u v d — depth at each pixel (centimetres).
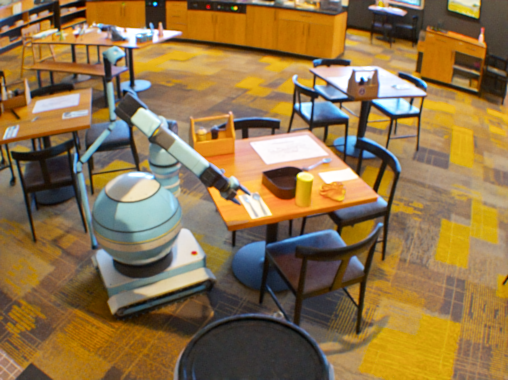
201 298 267.6
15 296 256.0
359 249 199.3
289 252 234.7
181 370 114.3
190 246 275.9
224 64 680.9
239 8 715.0
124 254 230.0
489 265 294.4
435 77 650.8
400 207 356.7
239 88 584.2
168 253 257.4
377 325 250.7
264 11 698.9
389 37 878.3
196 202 354.7
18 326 235.1
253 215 213.9
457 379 212.3
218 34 759.6
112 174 388.5
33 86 612.7
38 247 299.4
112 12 834.4
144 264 242.6
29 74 672.8
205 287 271.0
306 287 213.2
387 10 869.2
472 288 274.7
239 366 117.8
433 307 261.6
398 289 276.3
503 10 566.4
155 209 228.4
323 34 675.4
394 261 299.7
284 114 511.7
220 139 259.8
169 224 234.3
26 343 225.1
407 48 870.3
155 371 220.1
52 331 235.9
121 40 520.8
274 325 130.9
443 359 225.8
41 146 408.0
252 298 269.1
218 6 729.6
